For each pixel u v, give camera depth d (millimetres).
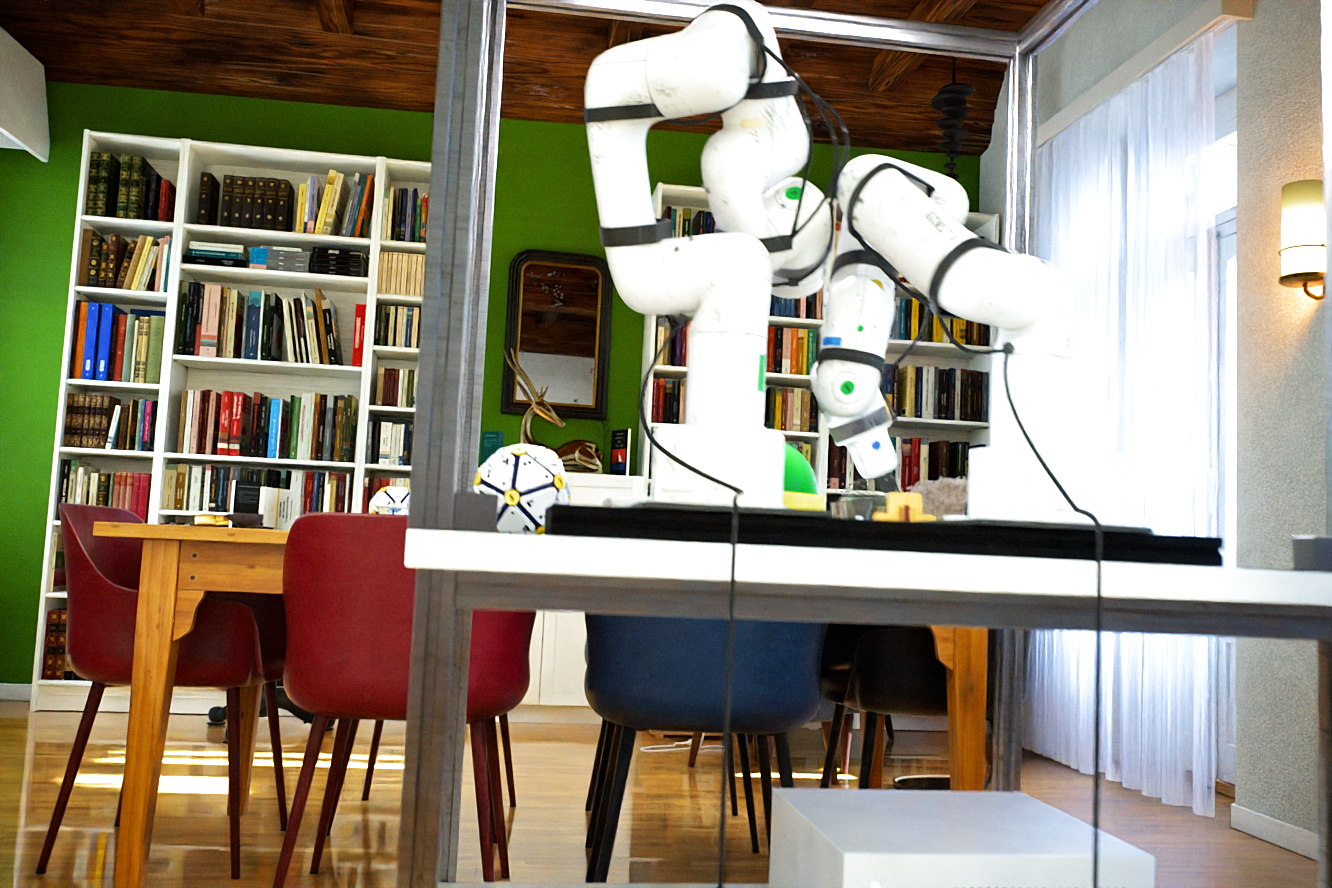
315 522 2231
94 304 4798
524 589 1081
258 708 3145
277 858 2718
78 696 4671
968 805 1645
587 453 5097
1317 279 3176
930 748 4729
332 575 2231
